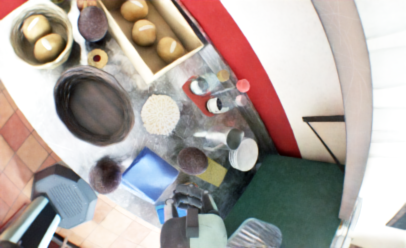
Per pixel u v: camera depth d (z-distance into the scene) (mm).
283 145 611
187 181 488
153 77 362
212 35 439
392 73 149
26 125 694
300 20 239
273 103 486
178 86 473
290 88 394
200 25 434
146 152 388
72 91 300
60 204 655
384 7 94
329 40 75
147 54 412
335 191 320
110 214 1044
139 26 350
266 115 556
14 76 201
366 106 81
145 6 356
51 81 268
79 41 302
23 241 254
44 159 775
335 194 313
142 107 412
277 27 289
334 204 295
